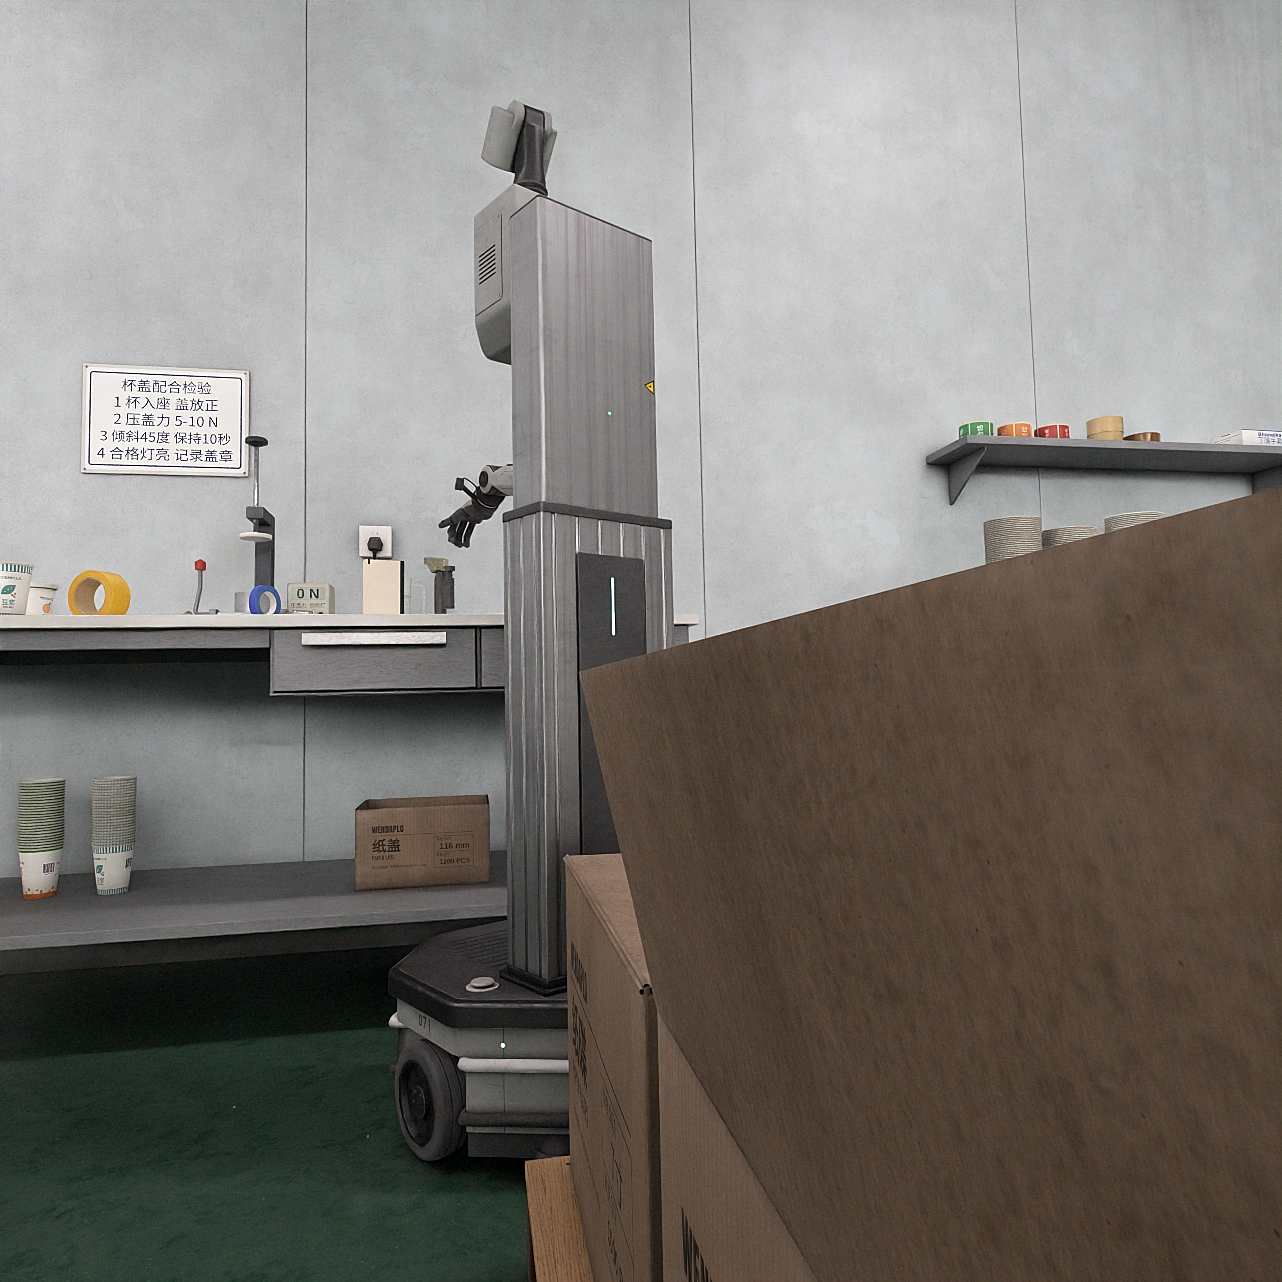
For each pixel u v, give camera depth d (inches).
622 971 25.76
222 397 96.95
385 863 79.01
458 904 72.42
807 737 7.36
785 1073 10.59
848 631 6.16
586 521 53.93
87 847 91.65
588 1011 33.46
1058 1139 4.97
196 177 98.36
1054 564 3.98
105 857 79.15
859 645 6.04
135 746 93.15
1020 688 4.41
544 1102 48.55
